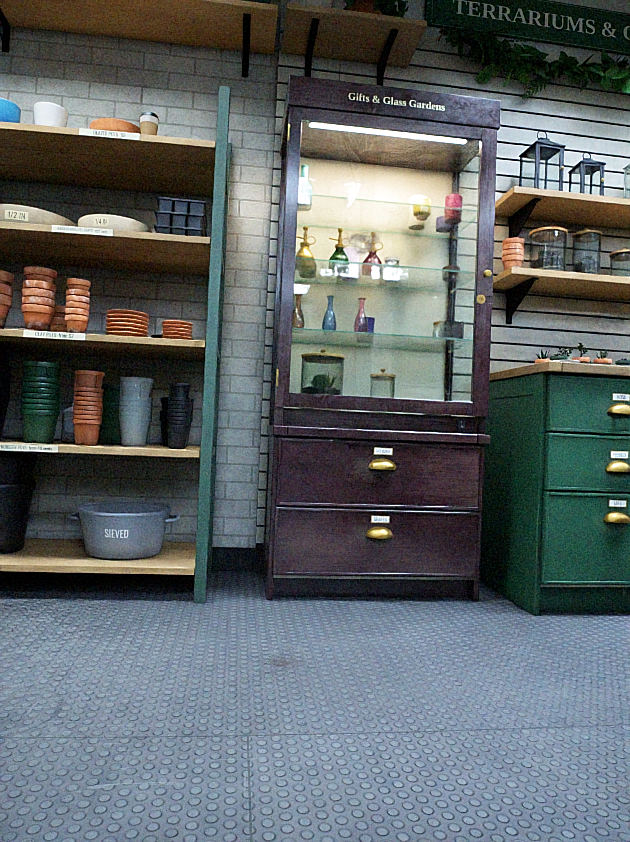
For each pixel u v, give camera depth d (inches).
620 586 79.86
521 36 102.95
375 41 93.14
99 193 94.04
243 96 97.18
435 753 43.30
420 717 48.82
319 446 80.83
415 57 100.19
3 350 79.71
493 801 37.71
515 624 74.37
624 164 104.79
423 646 65.39
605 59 101.11
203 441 77.97
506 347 101.39
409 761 42.10
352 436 80.96
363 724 47.26
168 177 89.11
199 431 95.44
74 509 92.81
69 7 87.83
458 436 82.85
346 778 39.69
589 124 104.06
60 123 80.03
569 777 40.70
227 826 34.28
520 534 83.33
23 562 76.16
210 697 50.81
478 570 84.20
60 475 92.63
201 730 45.18
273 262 96.58
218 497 95.66
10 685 51.03
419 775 40.38
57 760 40.10
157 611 73.45
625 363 91.86
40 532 92.11
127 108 94.79
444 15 101.21
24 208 77.52
